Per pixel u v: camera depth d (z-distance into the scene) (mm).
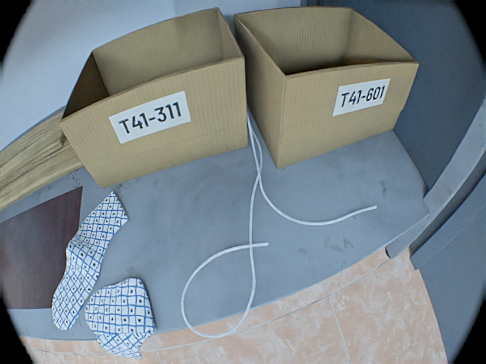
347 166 403
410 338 384
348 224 346
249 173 405
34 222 365
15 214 379
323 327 439
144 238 351
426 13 283
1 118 489
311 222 349
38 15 369
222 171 410
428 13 278
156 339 438
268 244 339
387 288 462
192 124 360
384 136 439
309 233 344
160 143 368
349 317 442
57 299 279
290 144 369
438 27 268
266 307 474
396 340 391
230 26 656
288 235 345
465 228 306
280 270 318
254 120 468
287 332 441
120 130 324
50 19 403
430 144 387
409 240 409
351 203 364
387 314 429
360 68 293
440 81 314
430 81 341
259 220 360
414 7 307
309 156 409
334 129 373
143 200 387
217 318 289
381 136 439
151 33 427
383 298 451
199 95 327
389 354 377
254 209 370
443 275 375
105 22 505
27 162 423
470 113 256
